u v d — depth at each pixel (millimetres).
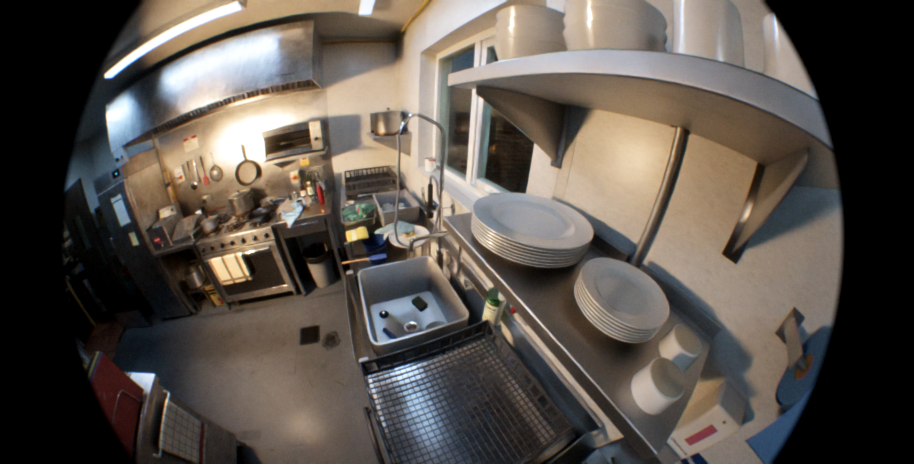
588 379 219
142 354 712
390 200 1900
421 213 1779
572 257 384
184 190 1385
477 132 1115
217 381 1021
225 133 1437
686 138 246
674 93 110
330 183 2273
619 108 293
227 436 603
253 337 1514
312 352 1549
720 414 131
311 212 1793
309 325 1780
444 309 1279
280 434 901
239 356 1304
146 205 887
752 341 140
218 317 1564
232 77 833
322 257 2046
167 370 806
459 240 509
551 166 583
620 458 372
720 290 220
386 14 1182
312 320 1835
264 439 821
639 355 232
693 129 196
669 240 320
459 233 508
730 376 166
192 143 1249
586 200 502
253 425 871
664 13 167
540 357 722
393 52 1836
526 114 449
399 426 598
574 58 164
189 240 1216
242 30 744
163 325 1149
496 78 281
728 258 202
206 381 967
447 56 1221
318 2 795
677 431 203
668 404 140
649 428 140
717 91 64
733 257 193
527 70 225
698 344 188
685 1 55
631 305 273
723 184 200
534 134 485
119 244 632
